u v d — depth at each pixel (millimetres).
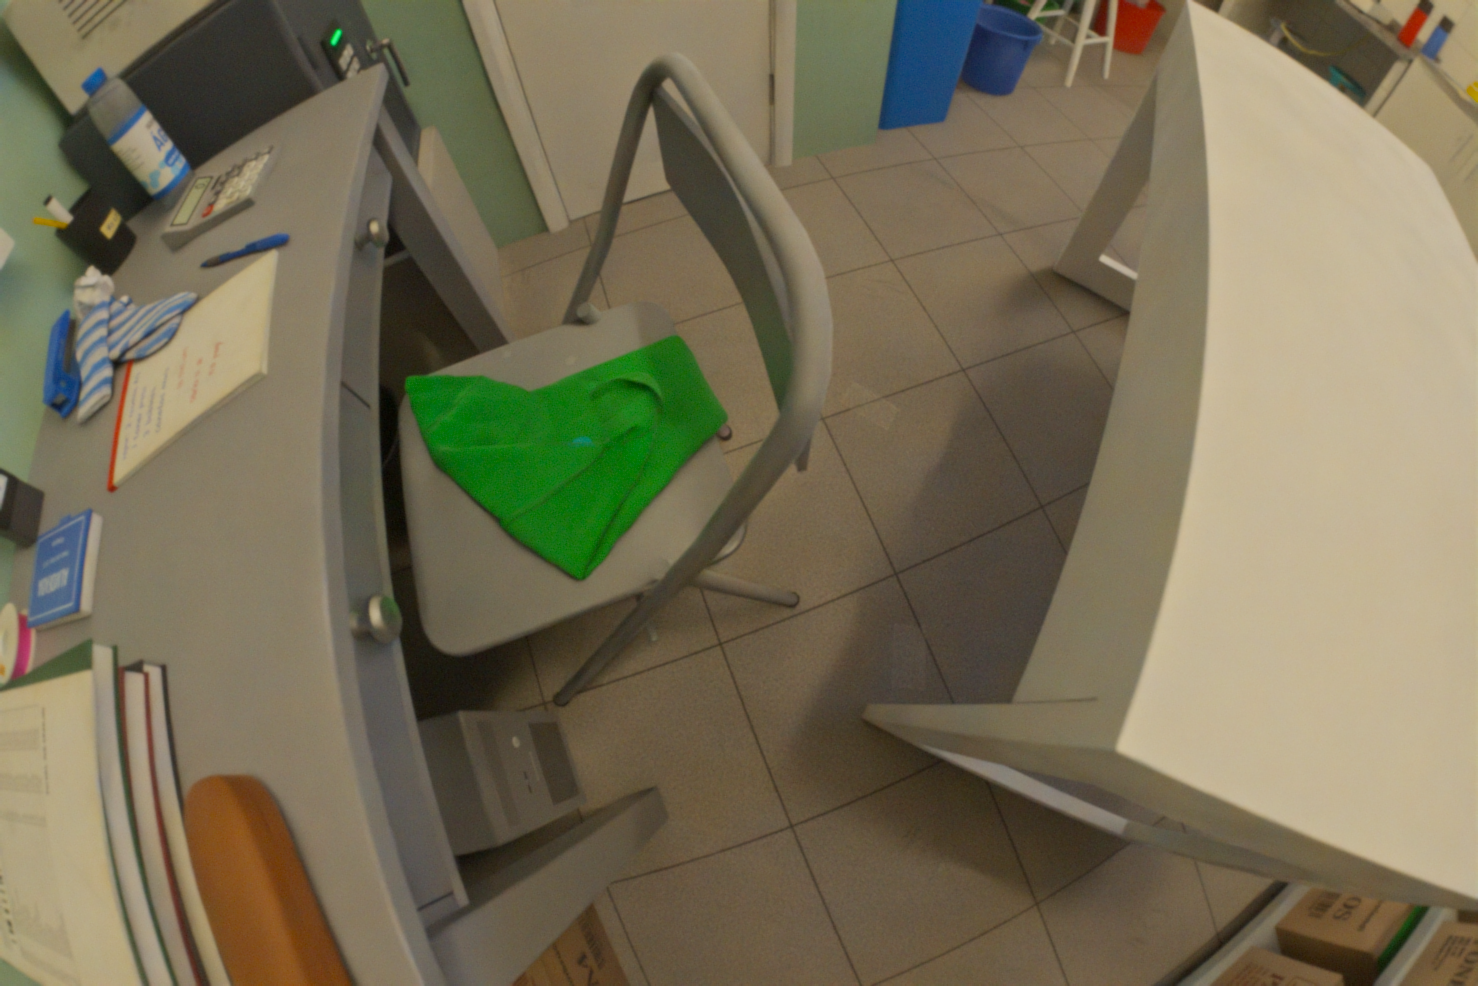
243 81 432
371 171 521
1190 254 368
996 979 684
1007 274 1297
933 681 921
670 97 429
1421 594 215
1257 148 405
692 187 476
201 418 292
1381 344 301
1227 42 542
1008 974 686
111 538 255
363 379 425
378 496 403
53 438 296
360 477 380
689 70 366
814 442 1111
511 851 794
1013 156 1508
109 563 246
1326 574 228
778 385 404
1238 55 524
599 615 975
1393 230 377
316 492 271
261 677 225
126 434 286
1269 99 468
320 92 515
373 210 514
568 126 1132
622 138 491
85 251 341
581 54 986
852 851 804
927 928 738
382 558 380
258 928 135
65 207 340
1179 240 406
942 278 1287
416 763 315
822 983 702
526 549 560
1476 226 927
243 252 361
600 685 924
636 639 958
